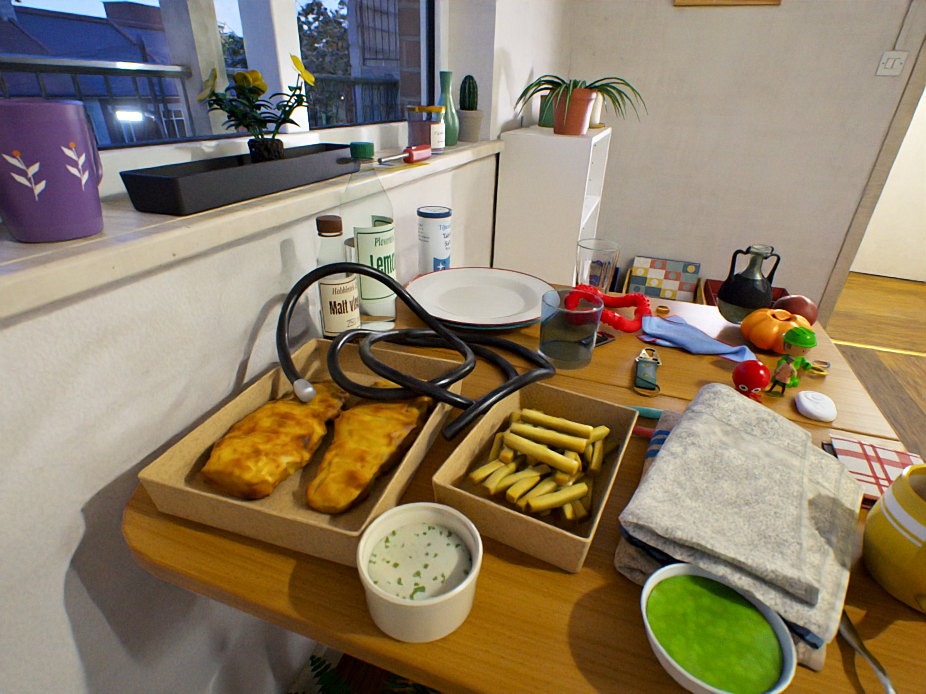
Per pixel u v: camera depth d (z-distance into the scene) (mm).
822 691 323
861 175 2158
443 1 1265
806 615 318
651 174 2430
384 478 483
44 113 375
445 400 521
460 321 755
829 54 2021
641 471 506
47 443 426
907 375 2231
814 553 372
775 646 314
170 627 599
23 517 418
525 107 1720
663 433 530
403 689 1005
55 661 469
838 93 2064
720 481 431
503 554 412
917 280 3411
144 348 497
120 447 492
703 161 2333
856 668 337
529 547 405
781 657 308
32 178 387
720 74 2168
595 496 469
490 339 736
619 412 533
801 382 675
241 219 541
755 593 332
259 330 651
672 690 321
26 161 380
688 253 2532
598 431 509
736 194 2347
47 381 417
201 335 562
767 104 2159
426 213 948
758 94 2154
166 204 507
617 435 544
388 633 345
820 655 335
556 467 440
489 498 463
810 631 330
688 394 639
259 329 651
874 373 2239
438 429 545
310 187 680
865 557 404
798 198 2272
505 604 372
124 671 547
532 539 398
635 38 2213
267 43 762
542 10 1697
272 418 507
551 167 1449
